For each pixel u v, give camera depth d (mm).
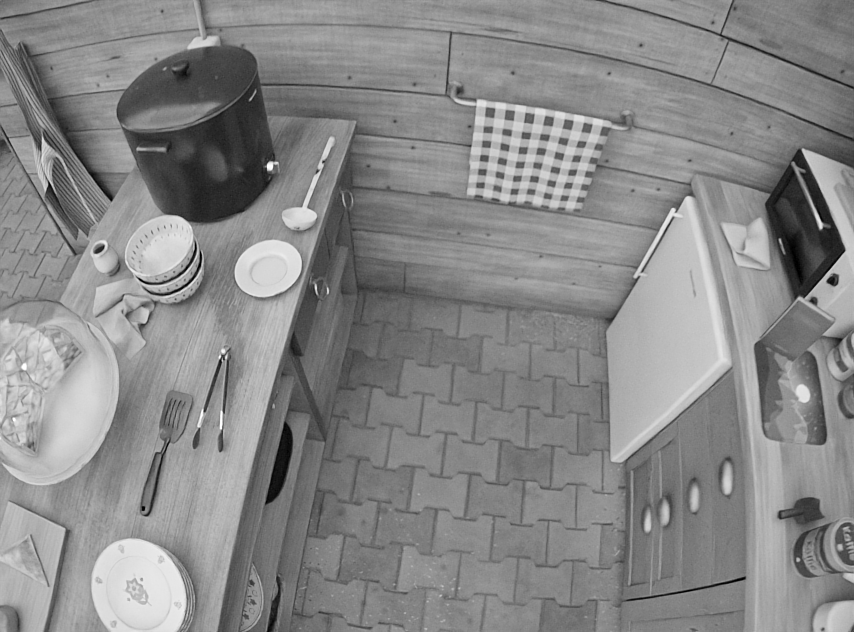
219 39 1244
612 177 1502
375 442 1856
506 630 1509
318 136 1350
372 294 2192
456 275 2036
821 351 1062
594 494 1765
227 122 983
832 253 957
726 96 1165
